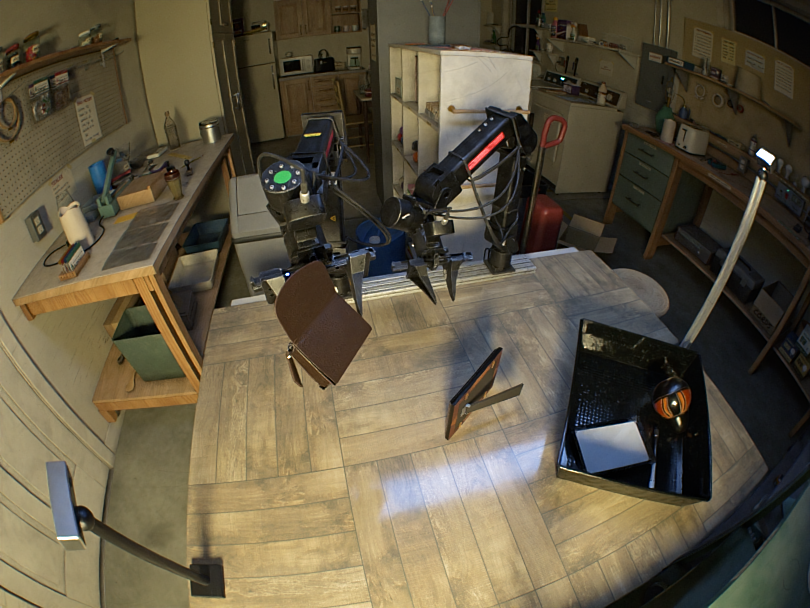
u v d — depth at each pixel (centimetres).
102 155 152.9
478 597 42.8
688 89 207.7
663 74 223.0
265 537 50.5
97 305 146.0
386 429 67.3
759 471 47.3
